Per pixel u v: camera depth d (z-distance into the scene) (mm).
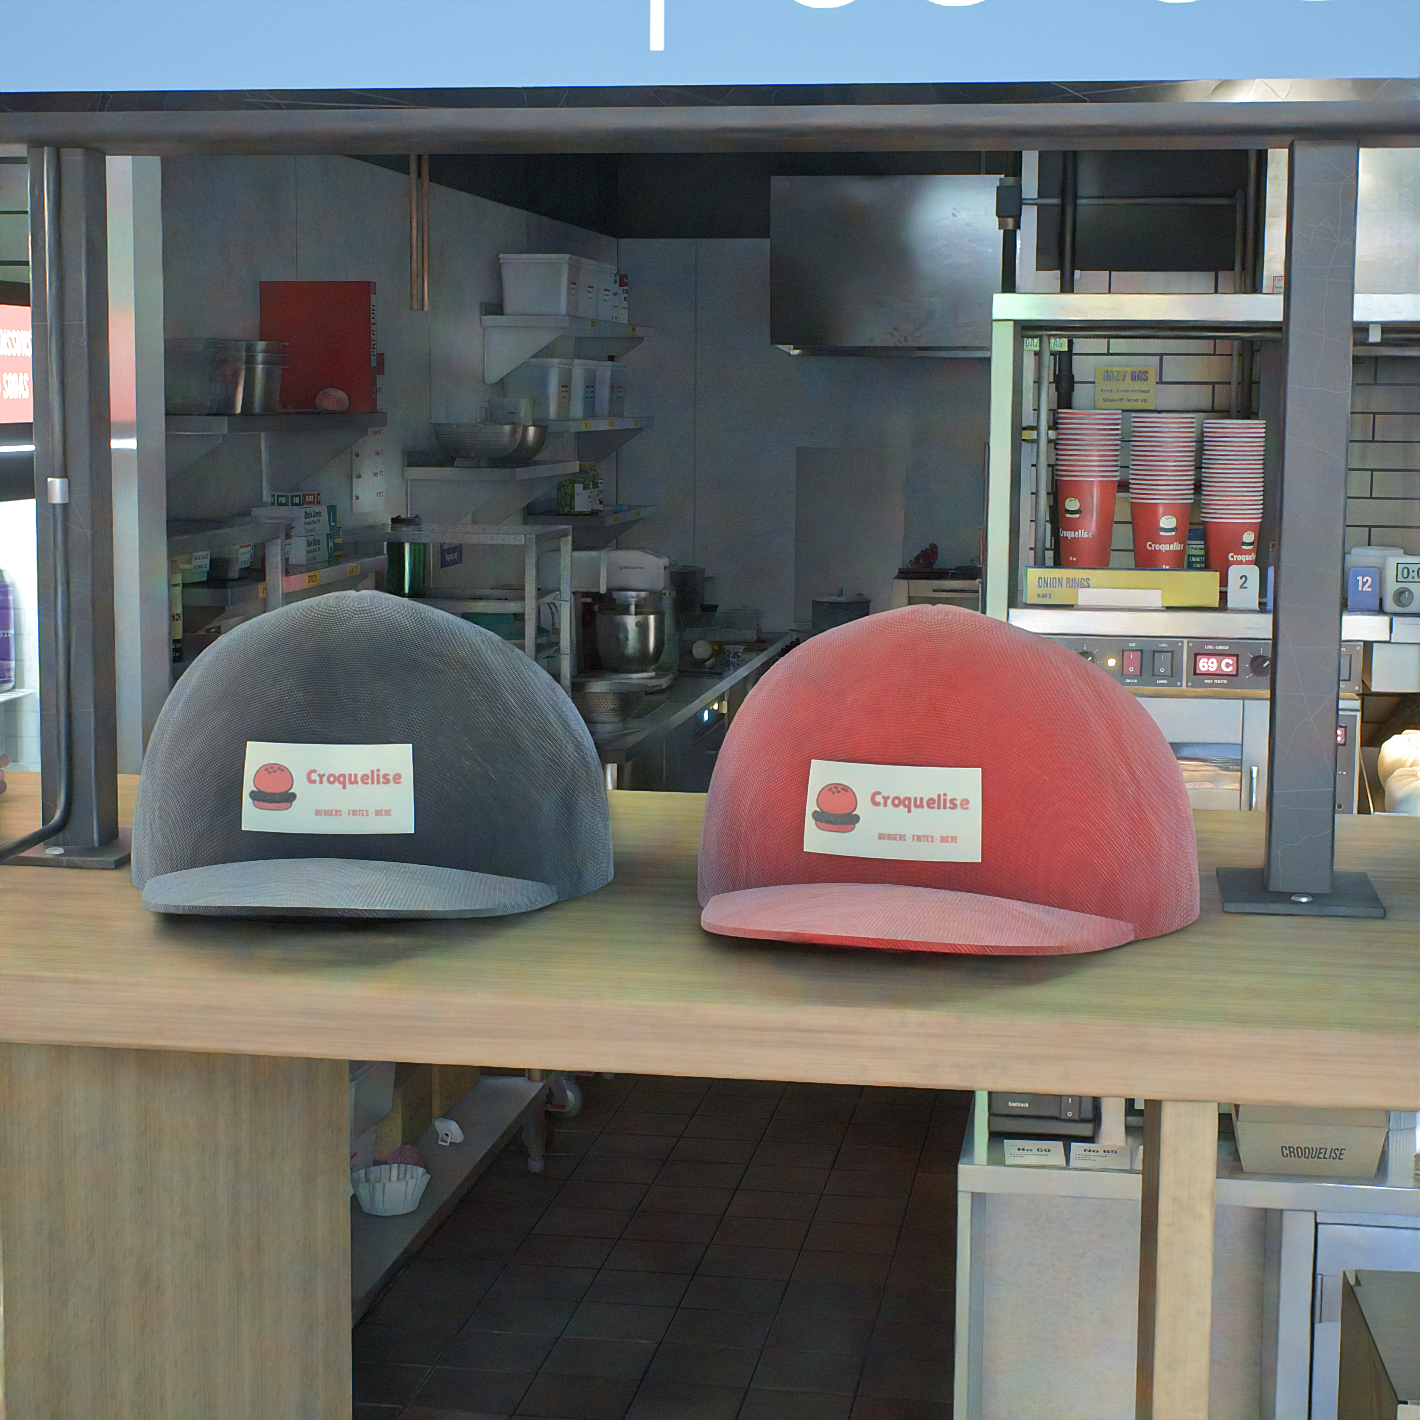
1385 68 951
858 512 10152
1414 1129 3330
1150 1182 995
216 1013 867
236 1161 1144
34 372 1067
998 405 3420
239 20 1015
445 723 962
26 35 1030
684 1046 843
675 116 994
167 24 1020
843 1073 836
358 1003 859
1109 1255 3523
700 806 1235
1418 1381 973
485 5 1000
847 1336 5126
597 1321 5198
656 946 923
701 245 10134
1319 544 994
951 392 10047
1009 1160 3178
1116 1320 3532
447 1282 5418
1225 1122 3311
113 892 1013
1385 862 1102
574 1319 5208
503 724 978
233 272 5842
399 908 896
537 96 1001
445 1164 5492
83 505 1070
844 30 979
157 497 3500
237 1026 866
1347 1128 3111
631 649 8160
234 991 865
